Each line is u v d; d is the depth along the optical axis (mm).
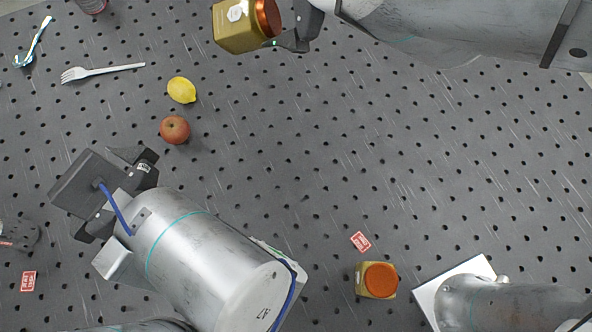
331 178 825
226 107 879
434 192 816
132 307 742
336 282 757
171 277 330
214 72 908
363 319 736
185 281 320
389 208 804
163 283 338
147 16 959
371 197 812
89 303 744
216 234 349
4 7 2005
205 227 356
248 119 869
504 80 902
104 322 733
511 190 817
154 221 366
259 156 841
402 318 736
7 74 906
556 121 869
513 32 191
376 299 747
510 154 843
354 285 755
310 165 835
